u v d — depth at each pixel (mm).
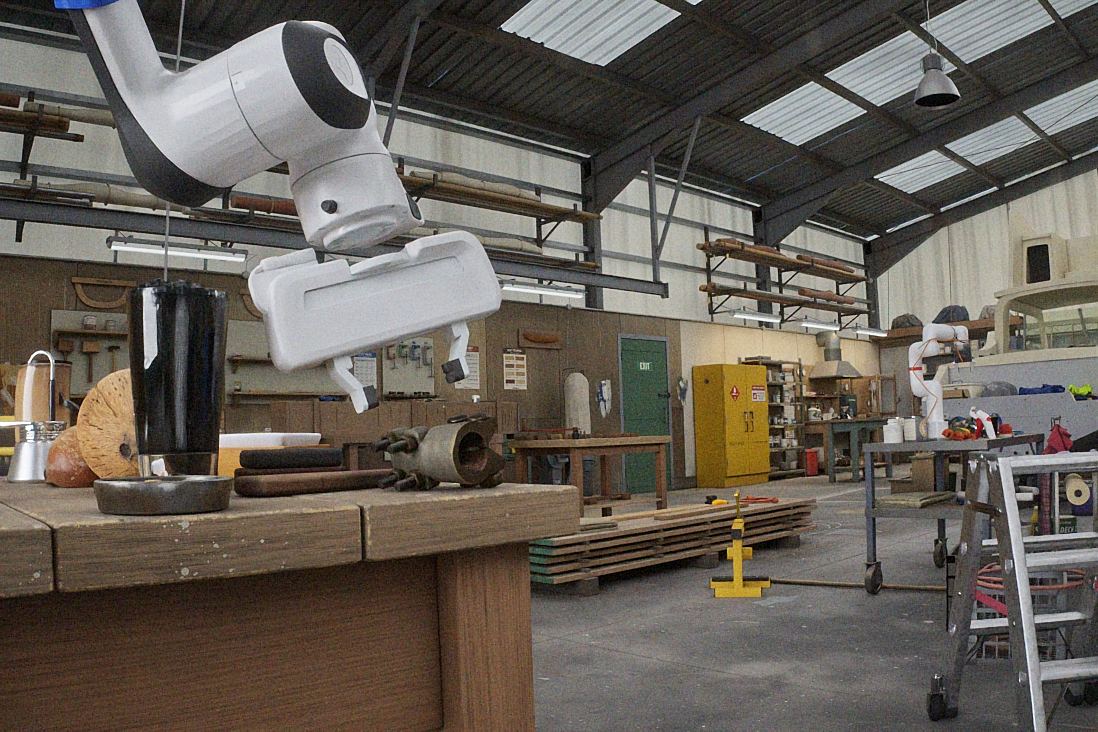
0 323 6317
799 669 2866
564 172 11223
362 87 641
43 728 451
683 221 12631
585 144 11283
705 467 12145
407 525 582
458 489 688
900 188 14538
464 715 637
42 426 855
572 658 3181
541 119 10364
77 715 467
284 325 634
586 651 3280
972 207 15240
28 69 6720
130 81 562
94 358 6837
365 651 611
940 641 3065
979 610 2717
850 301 14857
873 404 16232
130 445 647
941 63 7831
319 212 661
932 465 8164
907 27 9035
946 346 15167
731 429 12007
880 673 2733
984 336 14979
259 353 7916
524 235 10656
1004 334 9589
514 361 10099
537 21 8353
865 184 13713
